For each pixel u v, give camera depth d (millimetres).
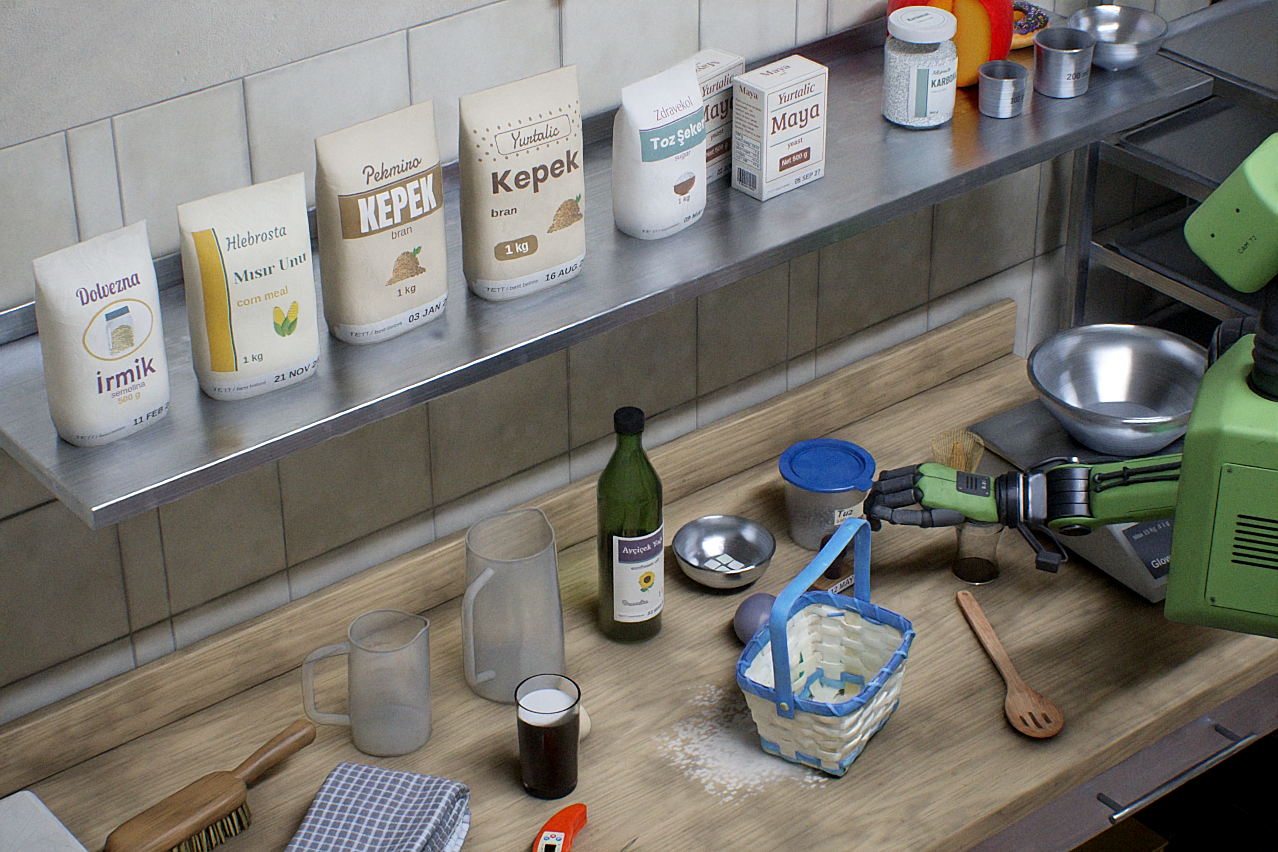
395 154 2505
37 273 2323
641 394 3190
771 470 3336
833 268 3318
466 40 2793
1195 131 3508
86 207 2578
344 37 2692
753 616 2972
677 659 2990
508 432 3073
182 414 2455
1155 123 3491
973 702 2916
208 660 2891
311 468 2903
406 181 2512
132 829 2659
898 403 3476
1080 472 2967
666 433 3248
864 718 2769
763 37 3071
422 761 2835
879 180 2871
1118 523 2963
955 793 2780
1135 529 3076
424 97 2788
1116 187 3623
